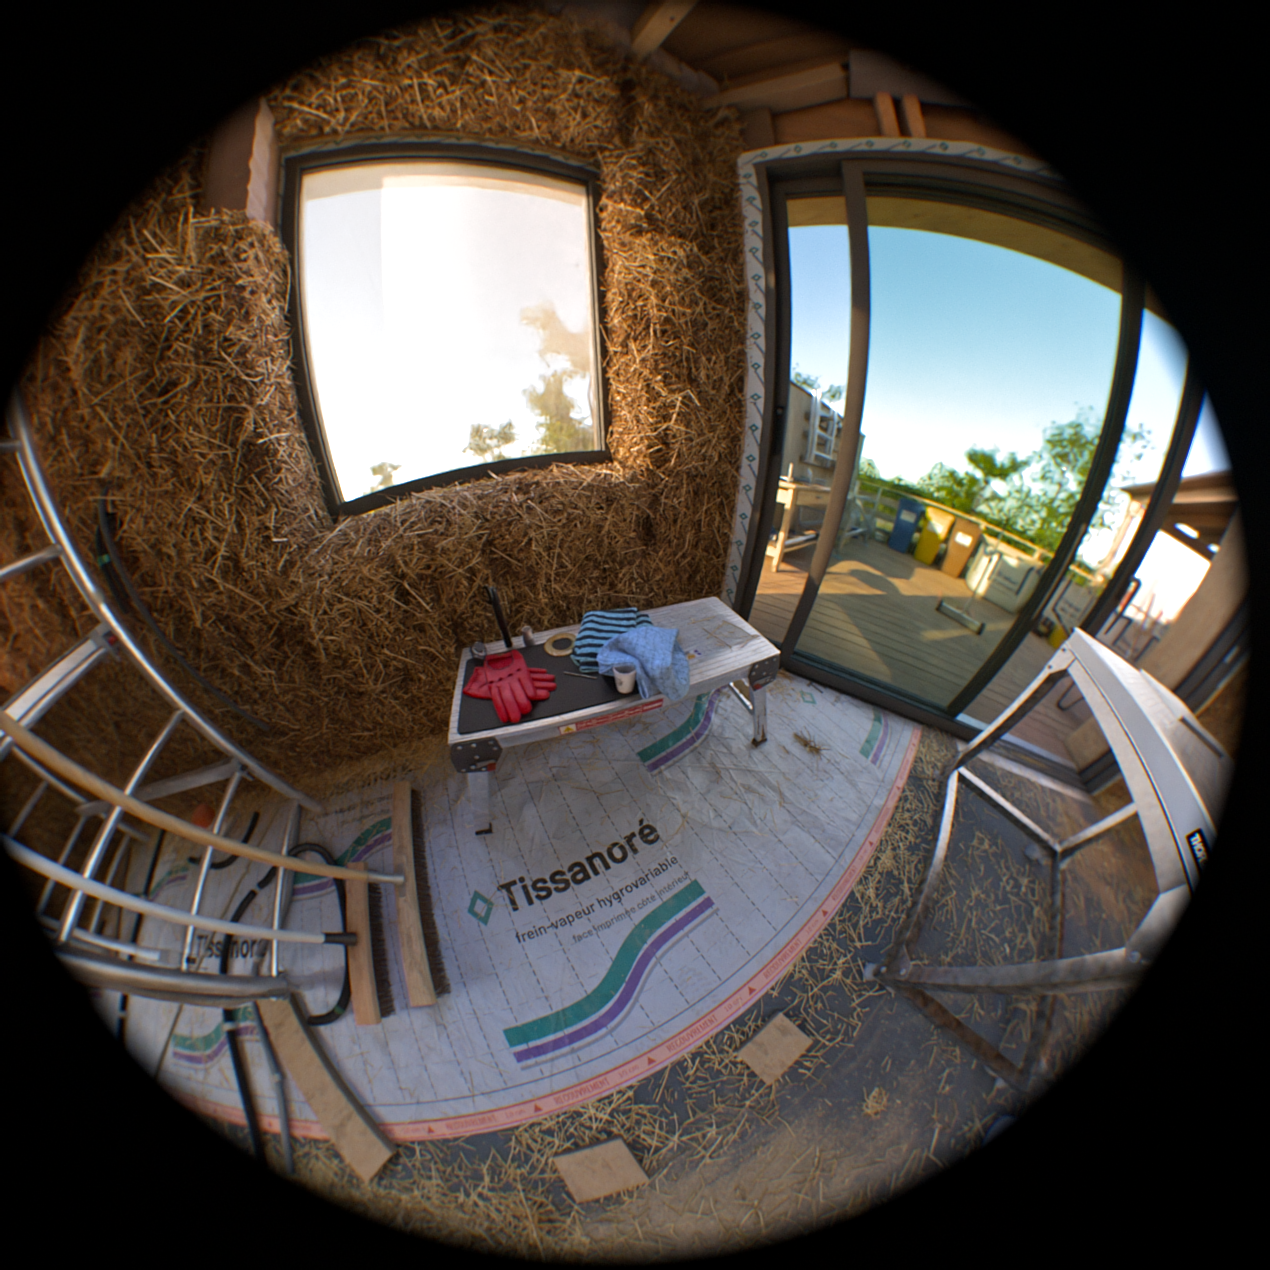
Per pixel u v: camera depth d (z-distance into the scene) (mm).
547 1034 210
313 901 329
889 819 521
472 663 605
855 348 391
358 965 209
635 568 1010
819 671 1066
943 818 378
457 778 814
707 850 607
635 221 304
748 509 936
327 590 460
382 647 652
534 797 777
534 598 844
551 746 944
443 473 661
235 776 309
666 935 423
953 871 279
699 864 576
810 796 679
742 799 723
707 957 360
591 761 891
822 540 817
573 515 738
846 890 402
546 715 482
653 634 588
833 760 763
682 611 760
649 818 709
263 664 416
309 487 429
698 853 604
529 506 711
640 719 1034
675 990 300
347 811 624
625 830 684
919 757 654
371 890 433
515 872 571
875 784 639
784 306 455
